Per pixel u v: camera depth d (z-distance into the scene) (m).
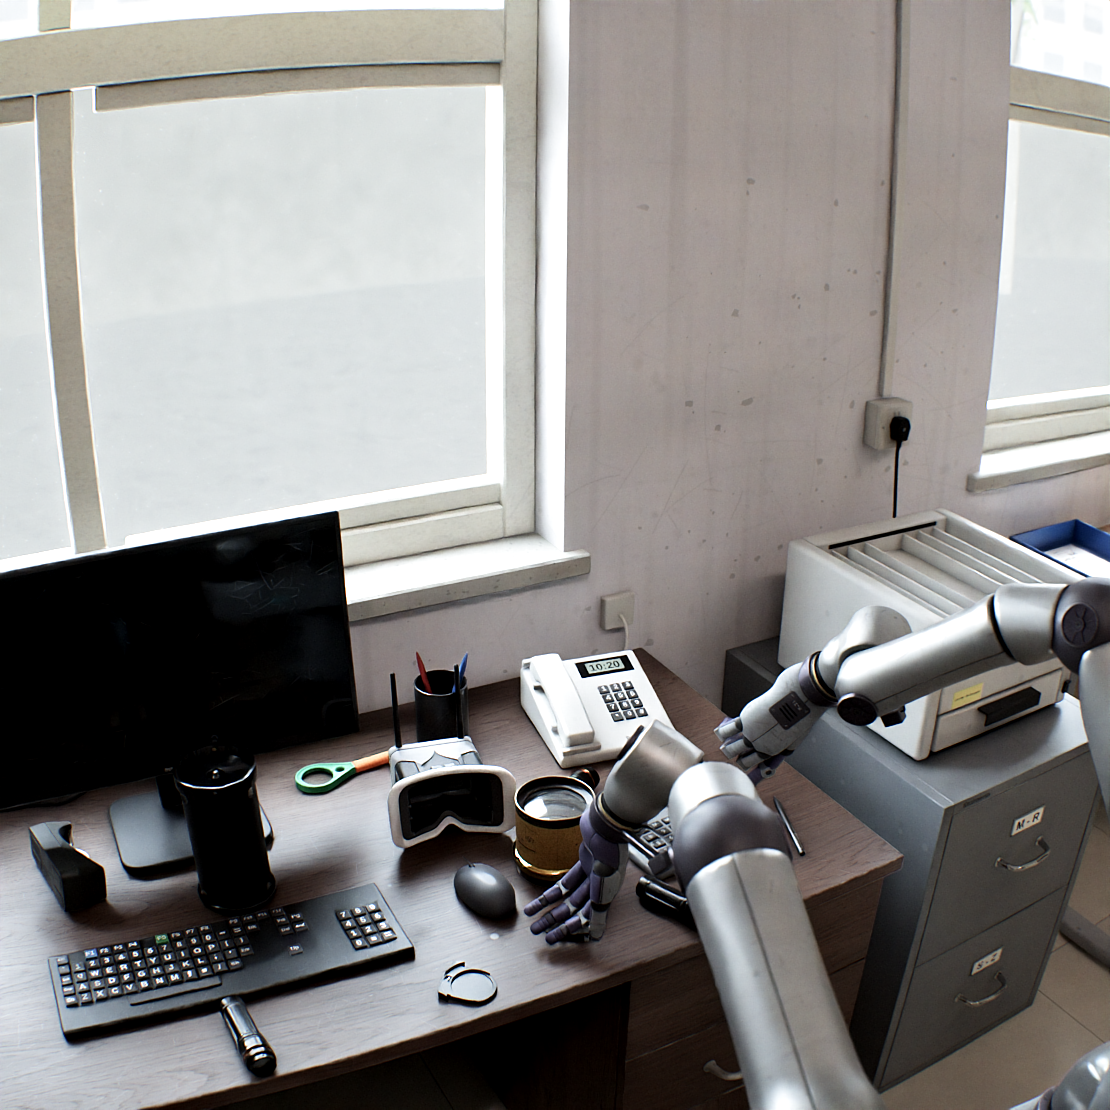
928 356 2.157
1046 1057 1.990
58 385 1.527
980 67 1.971
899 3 1.821
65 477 1.580
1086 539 2.482
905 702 1.155
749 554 2.109
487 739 1.756
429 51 1.593
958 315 2.160
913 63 1.894
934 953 1.822
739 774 0.982
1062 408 2.597
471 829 1.530
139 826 1.484
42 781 1.366
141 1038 1.133
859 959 1.567
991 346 2.236
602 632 2.011
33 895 1.342
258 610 1.451
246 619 1.447
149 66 1.407
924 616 1.707
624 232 1.753
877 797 1.806
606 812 1.216
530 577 1.869
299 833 1.517
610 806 1.204
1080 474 2.538
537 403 1.901
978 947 1.898
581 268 1.741
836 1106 0.692
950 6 1.887
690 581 2.065
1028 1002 2.123
